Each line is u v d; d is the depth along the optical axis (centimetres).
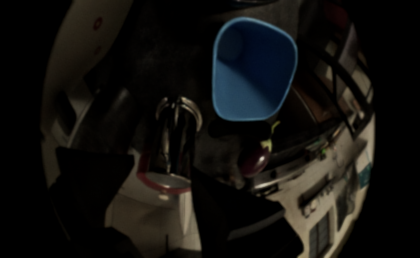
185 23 10.0
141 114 20.4
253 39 8.7
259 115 8.1
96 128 8.4
